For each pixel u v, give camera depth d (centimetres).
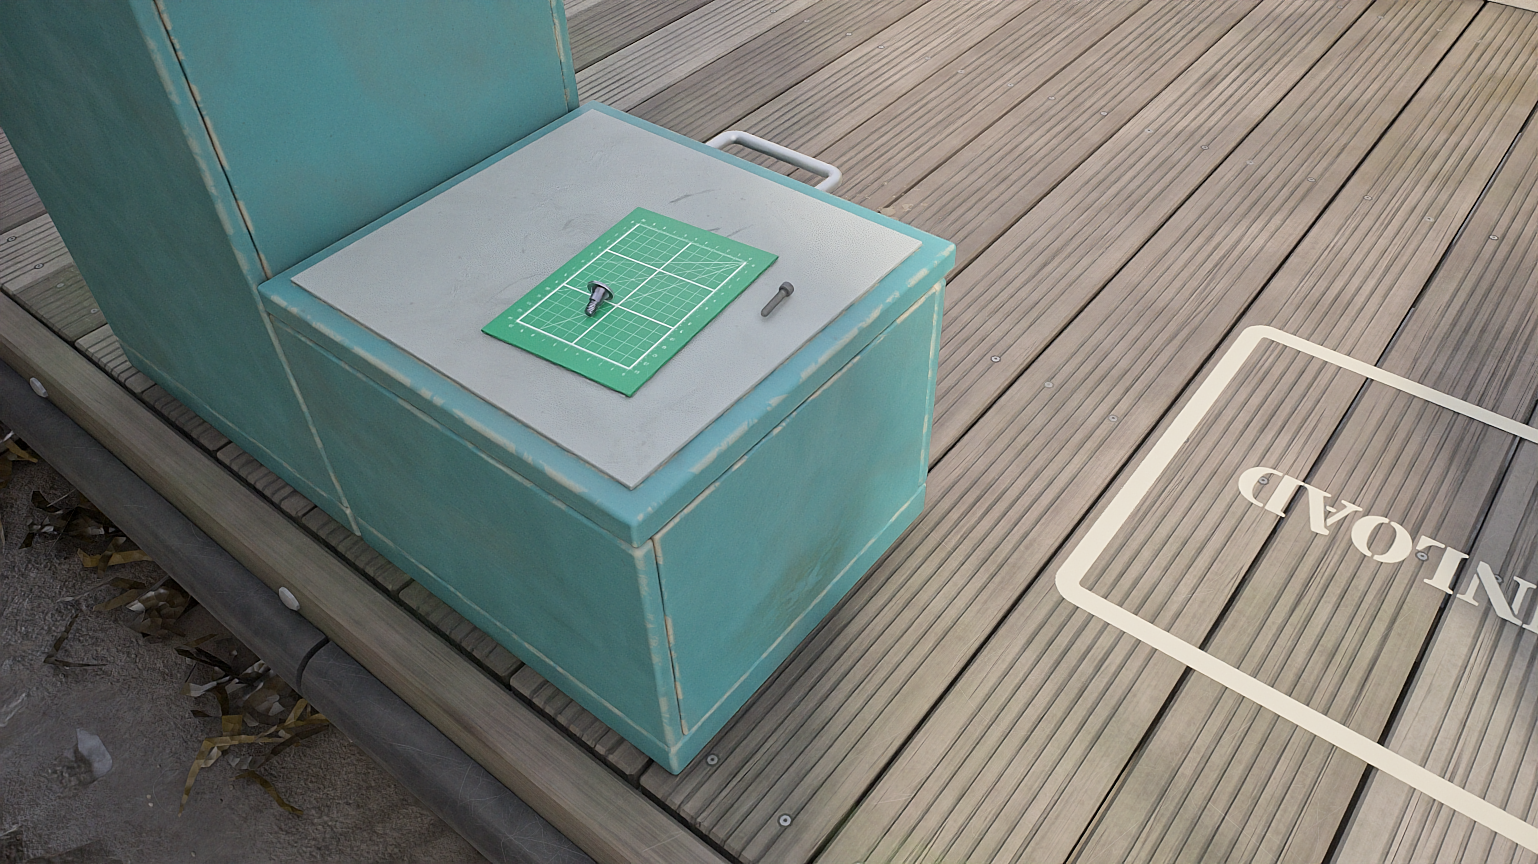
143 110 78.8
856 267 83.7
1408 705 89.9
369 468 91.6
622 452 70.3
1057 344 123.2
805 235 86.8
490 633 96.0
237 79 77.5
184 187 82.2
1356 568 100.0
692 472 69.6
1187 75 166.8
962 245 137.1
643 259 84.5
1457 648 93.6
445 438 77.4
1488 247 134.1
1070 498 106.9
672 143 97.4
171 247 92.0
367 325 80.3
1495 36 173.7
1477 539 102.4
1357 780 85.6
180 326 103.4
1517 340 121.7
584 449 70.6
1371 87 163.0
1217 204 142.1
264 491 110.8
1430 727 88.4
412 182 93.0
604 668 83.1
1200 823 83.3
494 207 90.9
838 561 94.4
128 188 90.6
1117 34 177.3
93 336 128.8
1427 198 141.8
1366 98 160.7
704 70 171.9
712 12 186.8
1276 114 158.0
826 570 93.1
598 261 84.5
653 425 72.0
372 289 83.3
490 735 90.3
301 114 82.4
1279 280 130.4
